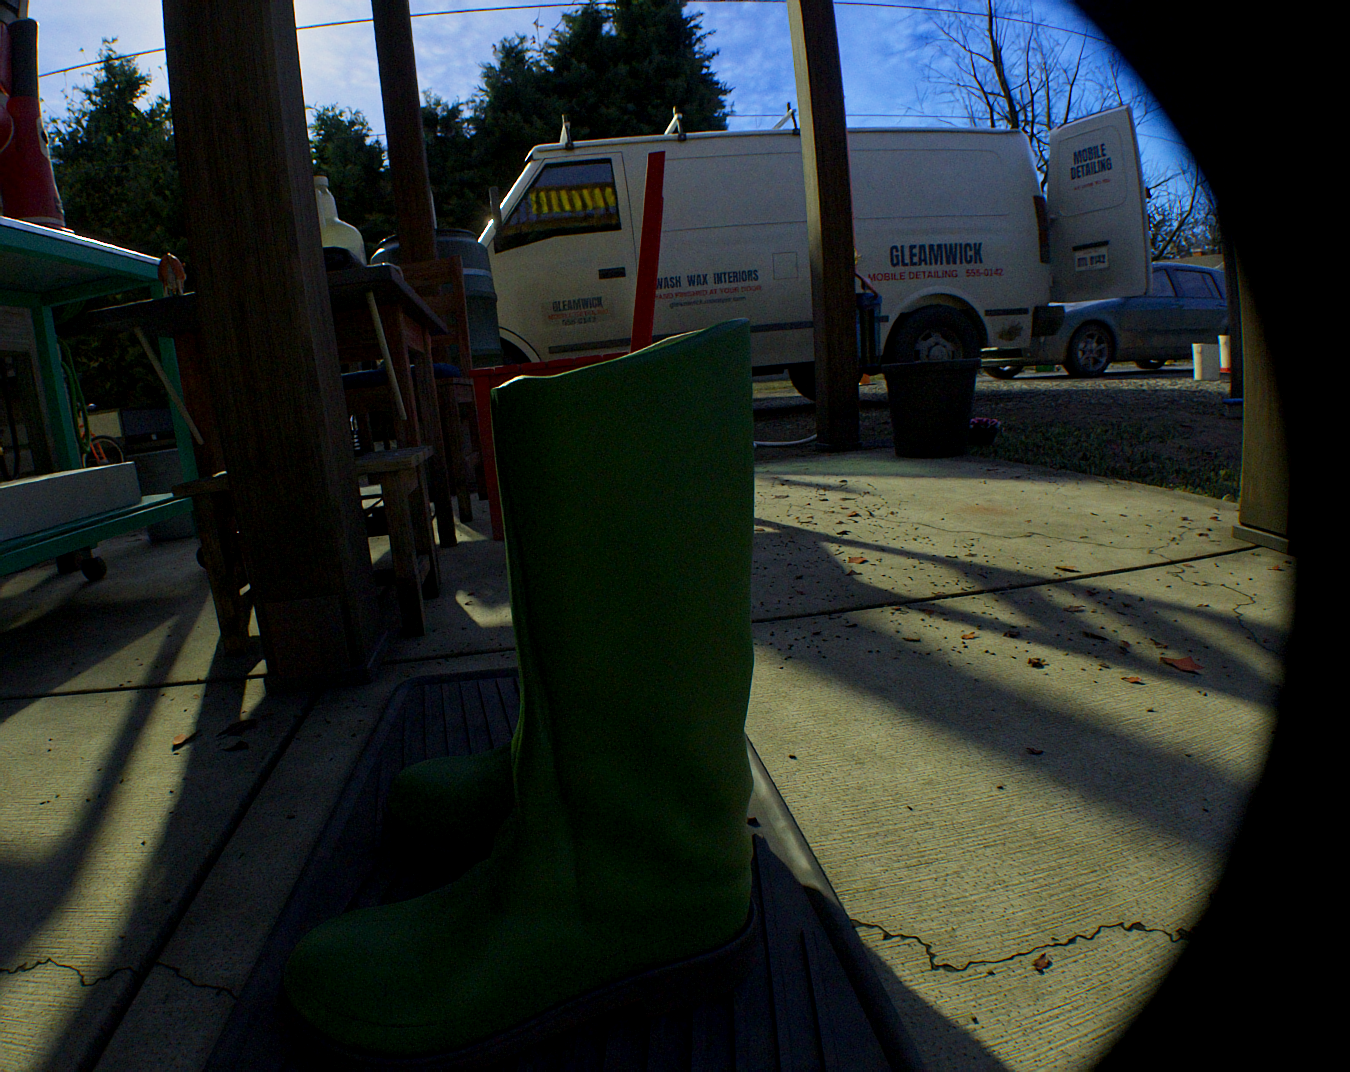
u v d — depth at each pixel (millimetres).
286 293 798
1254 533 997
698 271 4493
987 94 17199
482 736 722
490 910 350
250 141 756
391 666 962
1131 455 2011
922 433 2315
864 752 614
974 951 376
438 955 348
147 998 408
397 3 2376
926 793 539
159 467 2313
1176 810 448
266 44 732
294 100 816
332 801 635
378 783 651
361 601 923
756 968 390
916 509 1569
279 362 816
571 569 302
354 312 1230
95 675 1047
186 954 448
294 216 787
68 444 1722
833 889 451
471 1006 336
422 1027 333
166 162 8305
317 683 905
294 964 364
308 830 592
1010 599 935
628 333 4577
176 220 8451
